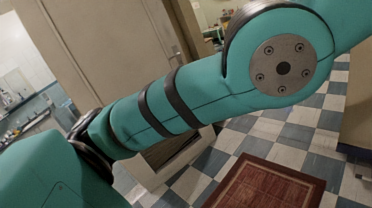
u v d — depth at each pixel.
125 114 0.219
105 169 0.244
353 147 0.946
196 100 0.171
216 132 1.877
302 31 0.101
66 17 0.855
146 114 0.200
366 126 0.821
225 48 0.134
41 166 0.150
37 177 0.140
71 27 0.885
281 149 1.339
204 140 1.690
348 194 0.806
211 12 5.141
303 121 1.468
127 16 1.045
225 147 1.637
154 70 1.242
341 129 0.970
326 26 0.097
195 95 0.167
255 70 0.126
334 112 1.368
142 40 1.140
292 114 1.606
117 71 1.102
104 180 0.249
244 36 0.116
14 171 0.128
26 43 2.575
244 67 0.128
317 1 0.096
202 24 5.404
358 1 0.084
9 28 2.330
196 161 1.635
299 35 0.103
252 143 1.536
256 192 1.128
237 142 1.627
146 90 0.206
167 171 1.532
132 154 0.261
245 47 0.119
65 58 0.911
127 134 0.230
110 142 0.235
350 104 0.845
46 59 0.853
